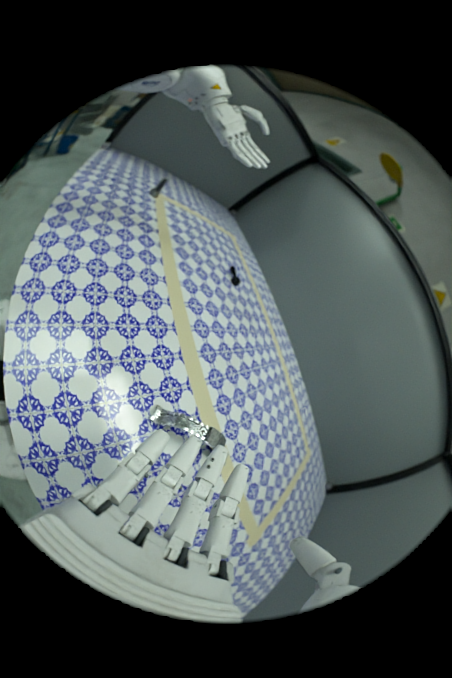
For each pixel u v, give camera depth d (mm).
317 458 548
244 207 794
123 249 248
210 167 537
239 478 98
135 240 274
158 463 179
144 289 261
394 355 436
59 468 90
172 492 71
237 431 303
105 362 181
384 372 460
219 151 457
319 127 910
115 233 241
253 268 694
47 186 495
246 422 330
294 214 634
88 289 185
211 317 367
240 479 97
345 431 541
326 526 334
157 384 226
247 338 446
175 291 313
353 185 416
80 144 676
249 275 624
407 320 398
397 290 414
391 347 444
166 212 381
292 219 644
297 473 404
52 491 68
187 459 95
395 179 471
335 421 571
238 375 365
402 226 759
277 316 685
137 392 200
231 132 158
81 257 182
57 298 147
